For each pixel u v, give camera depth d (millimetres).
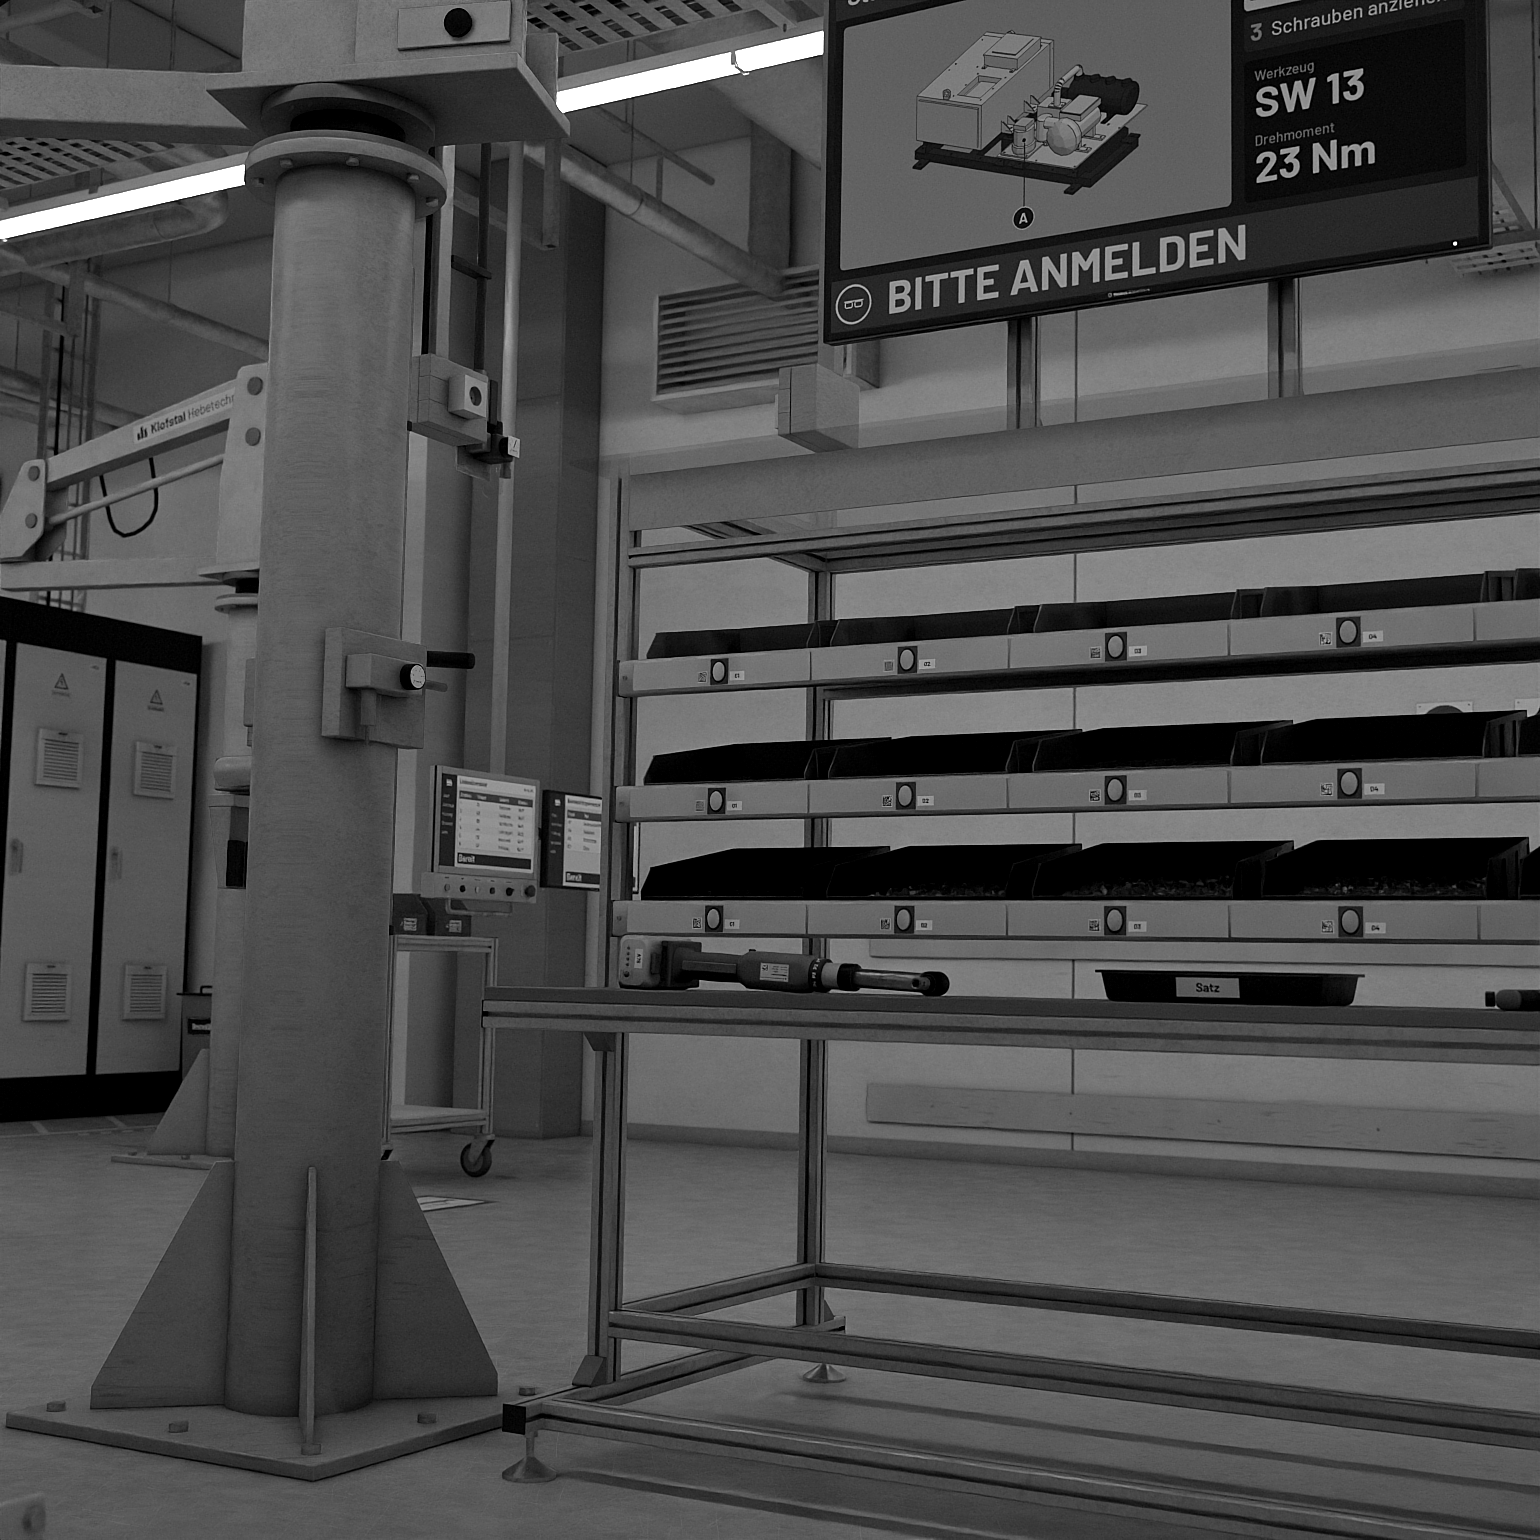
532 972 9363
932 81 3233
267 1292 3421
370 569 3566
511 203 7035
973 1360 2984
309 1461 3096
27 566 8843
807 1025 2850
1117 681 3676
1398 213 2857
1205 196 2996
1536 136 7828
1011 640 3028
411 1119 7189
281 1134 3442
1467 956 7658
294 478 3554
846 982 2951
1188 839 8238
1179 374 8435
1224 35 3005
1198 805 2869
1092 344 8634
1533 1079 7525
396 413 3633
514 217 7028
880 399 9101
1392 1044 2466
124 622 10370
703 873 3530
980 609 8773
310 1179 3400
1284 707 8098
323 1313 3427
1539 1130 7481
